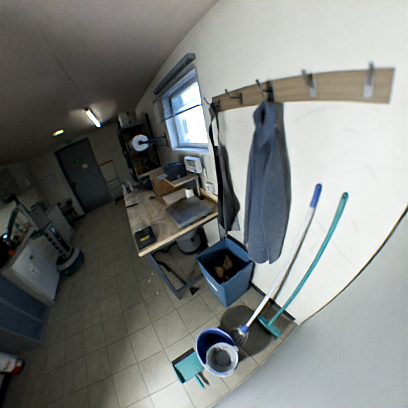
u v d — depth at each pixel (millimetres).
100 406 413
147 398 527
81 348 787
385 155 234
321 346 263
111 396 493
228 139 792
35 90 459
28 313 755
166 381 655
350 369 107
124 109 2126
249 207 656
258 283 1225
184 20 431
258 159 525
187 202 1221
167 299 1350
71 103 941
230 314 1143
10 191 1323
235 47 435
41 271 1219
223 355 742
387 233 283
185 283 1474
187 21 443
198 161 1058
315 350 275
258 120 461
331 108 313
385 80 149
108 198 3877
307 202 548
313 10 169
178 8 340
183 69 777
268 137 479
